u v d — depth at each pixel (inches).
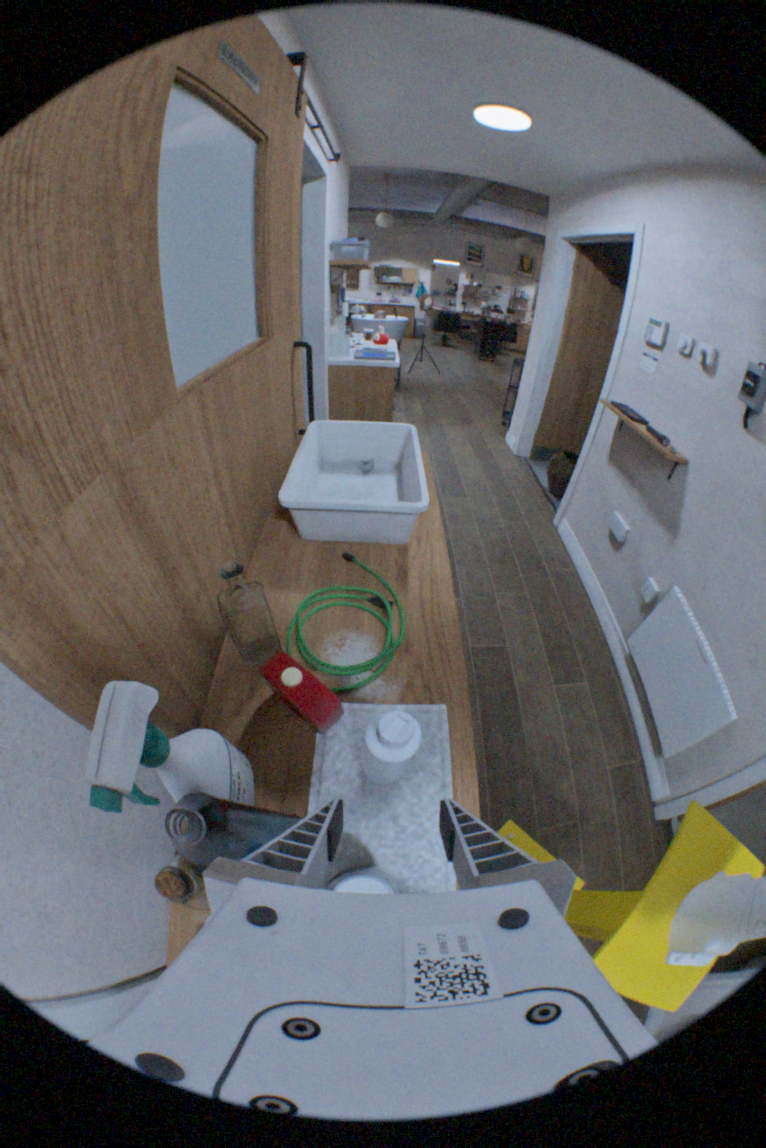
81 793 9.19
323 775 14.66
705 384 33.06
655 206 24.55
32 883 4.04
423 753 15.64
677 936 4.96
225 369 18.19
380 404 80.22
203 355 16.38
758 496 26.44
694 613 39.35
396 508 23.05
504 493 98.74
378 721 11.34
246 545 25.65
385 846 12.25
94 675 9.23
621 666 56.29
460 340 293.03
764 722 21.11
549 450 113.32
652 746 42.38
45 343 5.44
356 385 76.82
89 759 5.39
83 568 8.96
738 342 23.29
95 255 5.63
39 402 5.99
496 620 66.11
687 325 32.73
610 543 64.52
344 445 34.01
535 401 102.45
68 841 7.22
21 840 4.82
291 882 2.50
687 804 29.30
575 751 46.47
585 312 76.33
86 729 10.68
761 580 26.20
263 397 26.04
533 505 95.35
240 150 10.21
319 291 57.57
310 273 54.57
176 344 13.42
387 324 130.40
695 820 11.07
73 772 9.14
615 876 29.24
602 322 77.52
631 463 56.28
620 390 56.52
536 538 84.66
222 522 20.86
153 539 13.31
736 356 24.73
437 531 27.97
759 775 18.28
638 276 39.89
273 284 22.88
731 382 27.44
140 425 11.30
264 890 2.01
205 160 8.16
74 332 6.41
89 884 7.02
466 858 3.15
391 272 257.13
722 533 34.00
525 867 2.56
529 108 15.31
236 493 22.84
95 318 7.06
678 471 43.15
